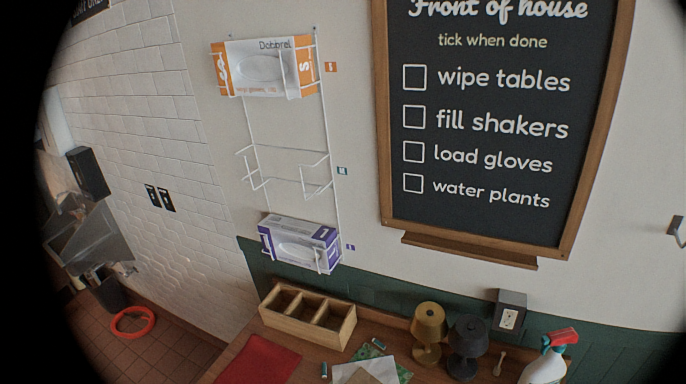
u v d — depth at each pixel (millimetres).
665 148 485
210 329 1716
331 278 1005
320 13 613
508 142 583
